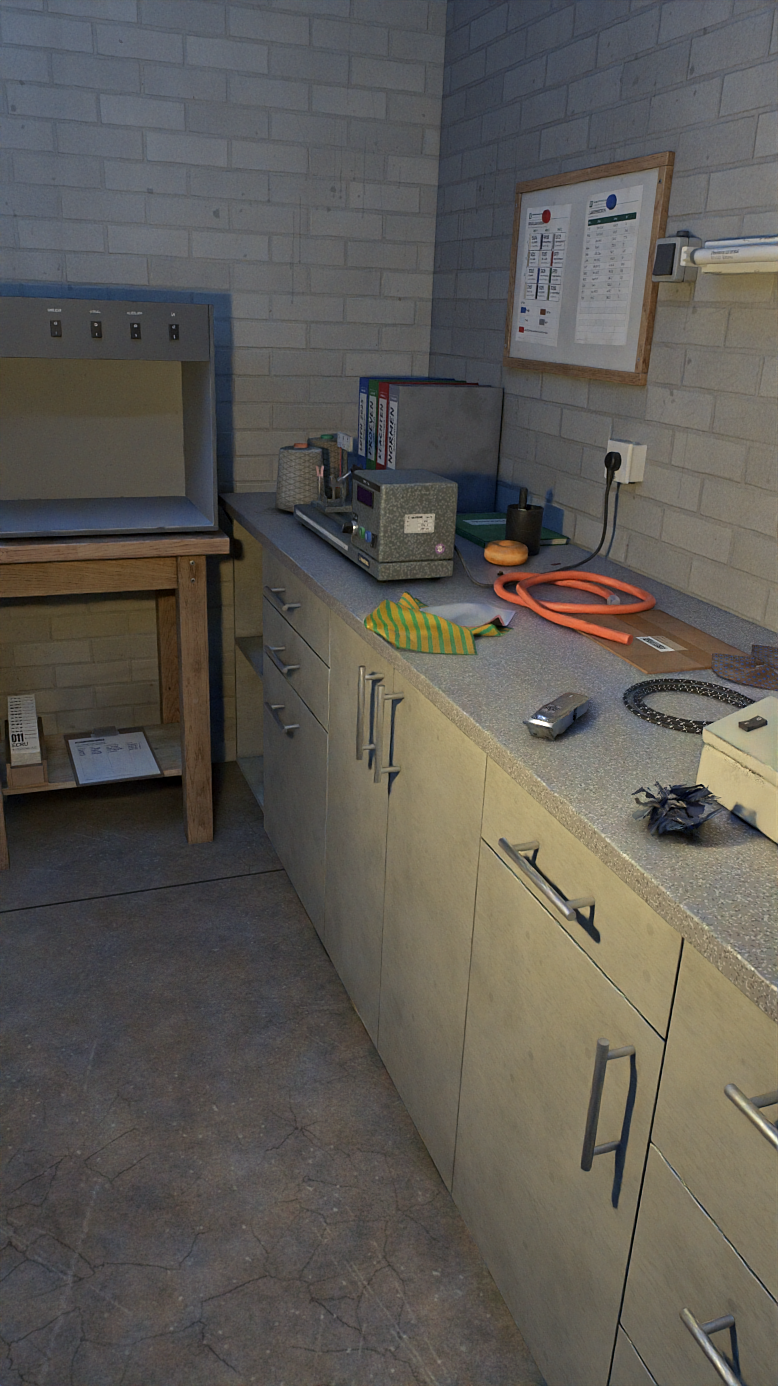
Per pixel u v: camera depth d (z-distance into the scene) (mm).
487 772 1325
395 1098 1901
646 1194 1048
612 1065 1089
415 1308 1503
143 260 2671
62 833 2790
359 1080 1942
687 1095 963
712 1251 947
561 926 1174
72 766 2726
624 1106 1073
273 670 2426
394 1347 1445
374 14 2657
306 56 2636
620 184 2027
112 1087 1900
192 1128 1813
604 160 2092
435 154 2833
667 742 1261
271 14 2575
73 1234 1599
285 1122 1835
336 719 1960
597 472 2221
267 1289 1522
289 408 2939
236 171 2674
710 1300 957
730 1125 904
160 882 2575
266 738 2565
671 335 1935
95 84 2497
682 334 1904
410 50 2717
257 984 2204
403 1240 1612
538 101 2316
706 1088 933
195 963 2265
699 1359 983
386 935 1786
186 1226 1621
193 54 2547
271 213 2739
